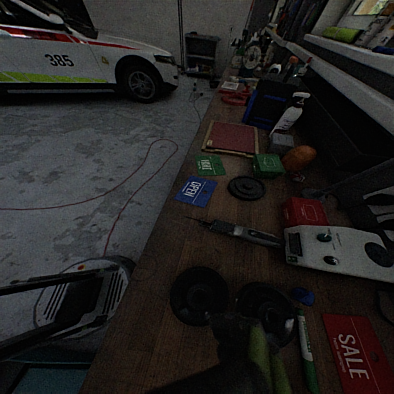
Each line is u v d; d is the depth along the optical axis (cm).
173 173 169.6
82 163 165.8
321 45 78.5
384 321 28.6
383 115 37.1
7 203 127.6
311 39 91.7
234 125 68.9
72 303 66.1
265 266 32.9
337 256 25.7
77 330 62.1
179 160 184.9
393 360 25.3
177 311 24.1
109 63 209.6
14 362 67.7
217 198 43.6
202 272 28.3
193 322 23.5
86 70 209.9
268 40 219.1
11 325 82.7
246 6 307.8
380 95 41.9
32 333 55.1
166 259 31.9
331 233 28.4
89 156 174.0
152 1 317.3
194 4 314.0
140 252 113.0
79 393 20.2
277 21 221.8
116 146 190.3
